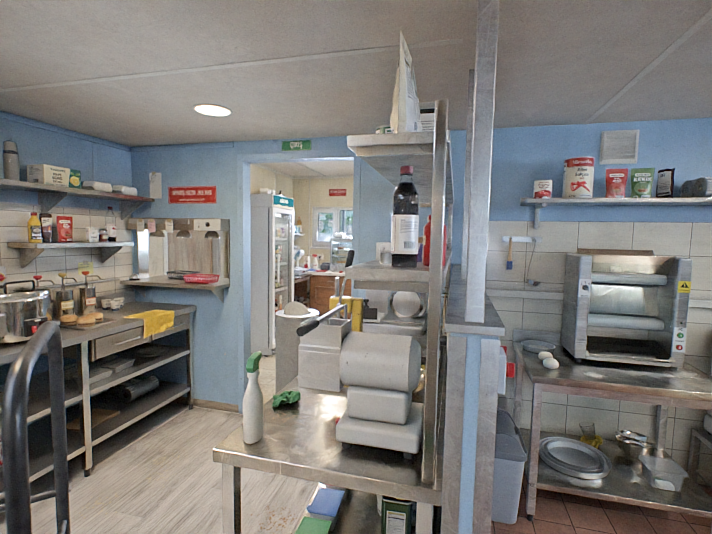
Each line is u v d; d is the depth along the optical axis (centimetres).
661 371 200.0
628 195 231.4
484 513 83.3
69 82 183.6
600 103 199.1
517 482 193.6
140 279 319.5
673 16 120.9
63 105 218.6
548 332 246.7
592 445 229.7
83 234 283.9
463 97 194.3
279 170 577.0
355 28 131.5
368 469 99.9
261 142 290.9
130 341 252.8
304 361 114.7
